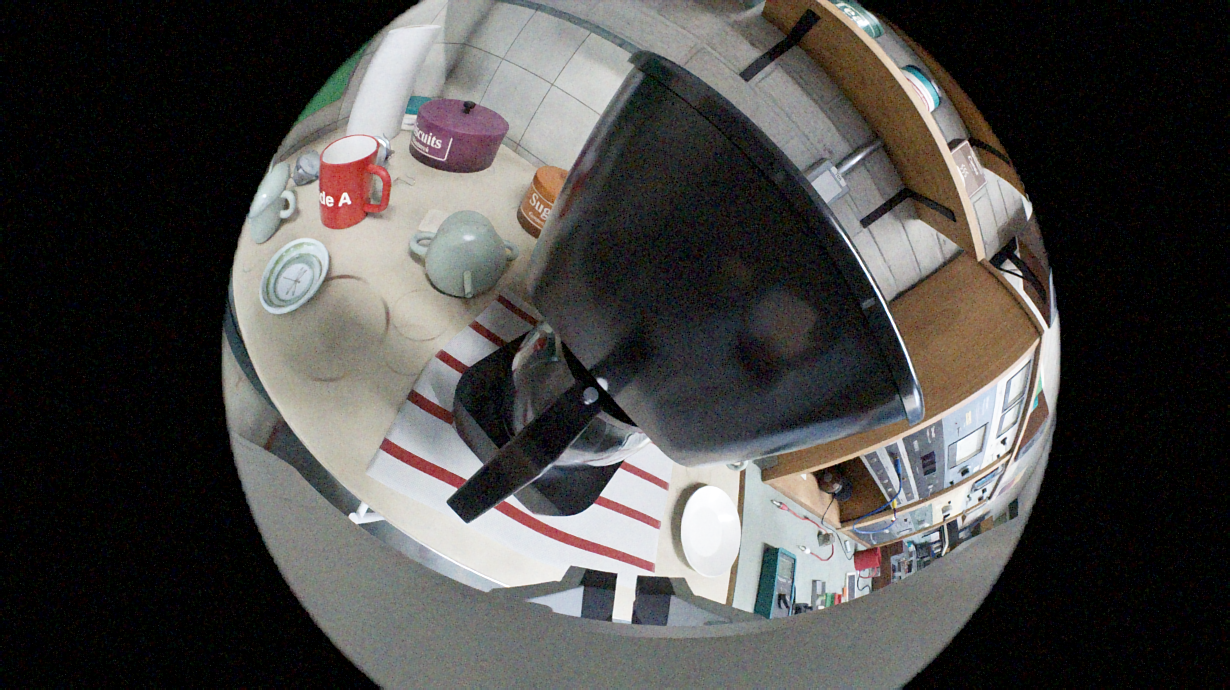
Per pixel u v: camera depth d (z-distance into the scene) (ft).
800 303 0.180
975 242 0.619
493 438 0.609
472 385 0.633
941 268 1.243
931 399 0.997
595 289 0.290
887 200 1.168
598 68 1.076
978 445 1.025
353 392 0.518
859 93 0.707
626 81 0.168
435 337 0.761
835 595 1.604
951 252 1.129
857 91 0.706
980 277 0.874
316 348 0.462
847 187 1.142
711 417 0.300
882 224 1.271
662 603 0.177
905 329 1.348
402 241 0.786
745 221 0.171
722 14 0.711
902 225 1.219
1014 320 0.571
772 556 1.307
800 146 1.168
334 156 0.424
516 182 1.385
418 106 0.887
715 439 0.318
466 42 0.871
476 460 0.688
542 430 0.331
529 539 0.667
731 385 0.259
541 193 1.092
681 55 0.966
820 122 1.025
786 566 1.304
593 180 0.220
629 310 0.280
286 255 0.373
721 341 0.239
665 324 0.264
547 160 1.548
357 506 1.757
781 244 0.165
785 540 1.571
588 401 0.395
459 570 2.184
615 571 0.764
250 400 0.715
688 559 0.889
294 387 0.375
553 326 0.376
